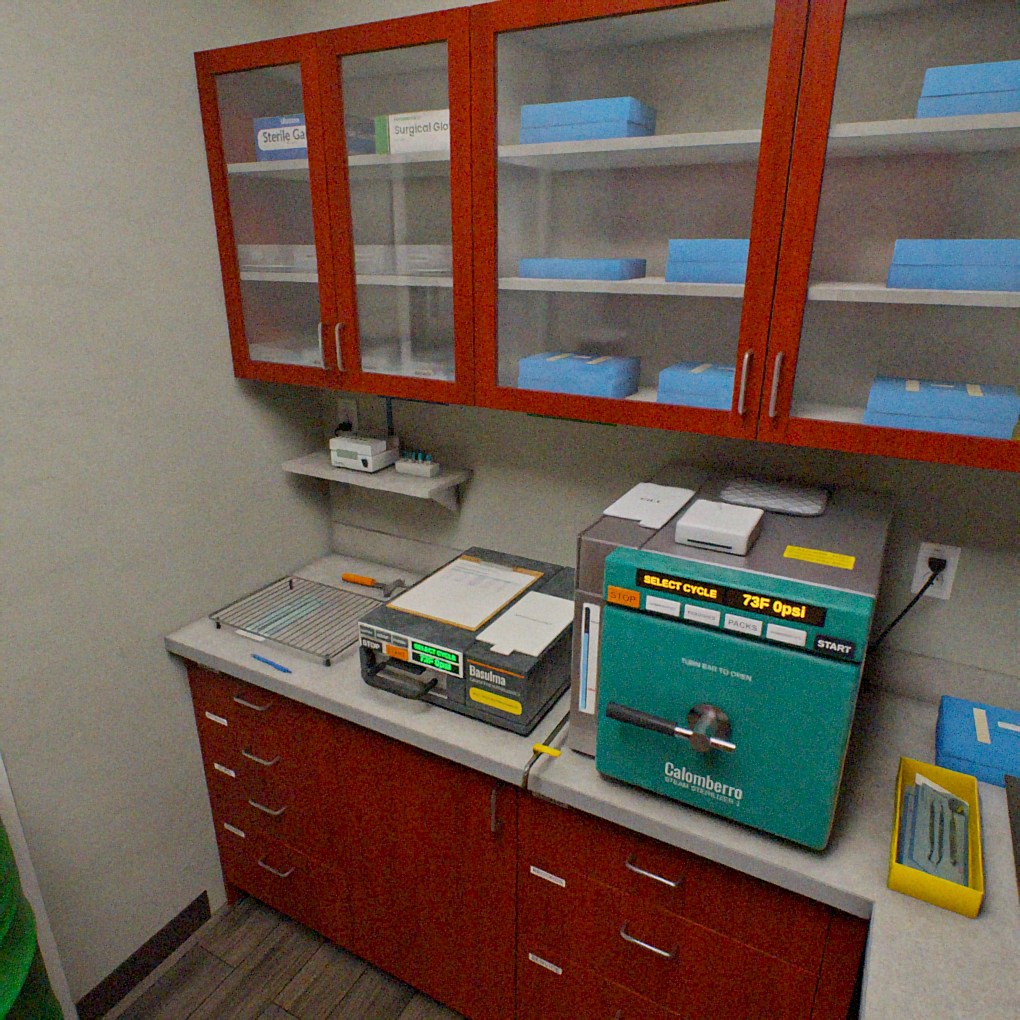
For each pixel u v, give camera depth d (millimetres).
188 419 1757
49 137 1383
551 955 1518
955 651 1503
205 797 2010
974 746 1302
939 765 1344
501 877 1520
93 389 1541
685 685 1145
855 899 1088
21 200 1360
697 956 1327
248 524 1978
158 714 1827
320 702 1567
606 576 1155
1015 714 1383
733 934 1272
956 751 1319
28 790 1566
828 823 1101
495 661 1396
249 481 1955
